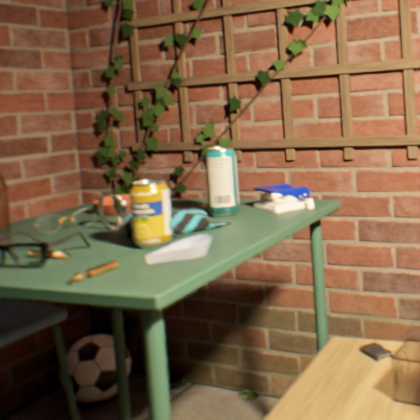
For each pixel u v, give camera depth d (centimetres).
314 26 178.2
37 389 202.1
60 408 193.9
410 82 165.5
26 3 203.8
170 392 200.5
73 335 216.7
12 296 85.6
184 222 114.5
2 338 137.6
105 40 212.5
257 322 193.8
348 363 113.9
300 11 179.6
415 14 165.1
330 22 176.0
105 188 217.5
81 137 220.6
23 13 202.6
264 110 187.3
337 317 181.7
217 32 192.8
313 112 180.4
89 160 219.7
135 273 88.0
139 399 196.9
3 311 152.3
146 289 79.9
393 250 172.9
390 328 174.6
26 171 201.4
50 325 153.7
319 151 180.6
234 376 199.2
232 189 128.0
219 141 190.6
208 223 114.6
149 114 201.4
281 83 184.4
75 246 108.4
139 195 101.9
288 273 187.8
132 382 209.4
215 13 189.6
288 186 140.2
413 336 171.9
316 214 127.5
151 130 206.6
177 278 84.2
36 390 201.8
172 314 208.5
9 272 92.9
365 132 173.7
